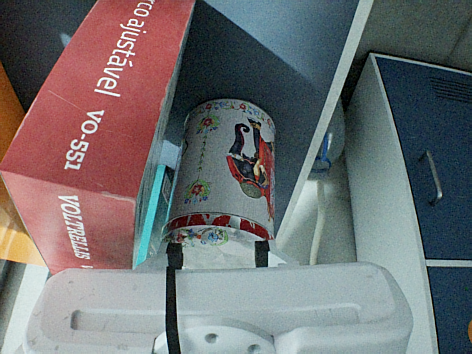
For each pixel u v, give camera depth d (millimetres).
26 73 341
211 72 335
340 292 181
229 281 193
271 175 339
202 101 366
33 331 150
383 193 724
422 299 517
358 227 848
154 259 228
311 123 382
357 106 936
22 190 160
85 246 211
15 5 275
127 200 161
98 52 204
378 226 730
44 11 281
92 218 178
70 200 164
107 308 170
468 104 788
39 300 173
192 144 337
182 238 280
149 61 212
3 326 547
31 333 149
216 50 313
